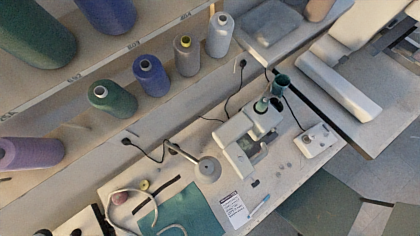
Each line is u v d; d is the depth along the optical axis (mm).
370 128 851
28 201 573
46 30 179
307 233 922
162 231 707
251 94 922
